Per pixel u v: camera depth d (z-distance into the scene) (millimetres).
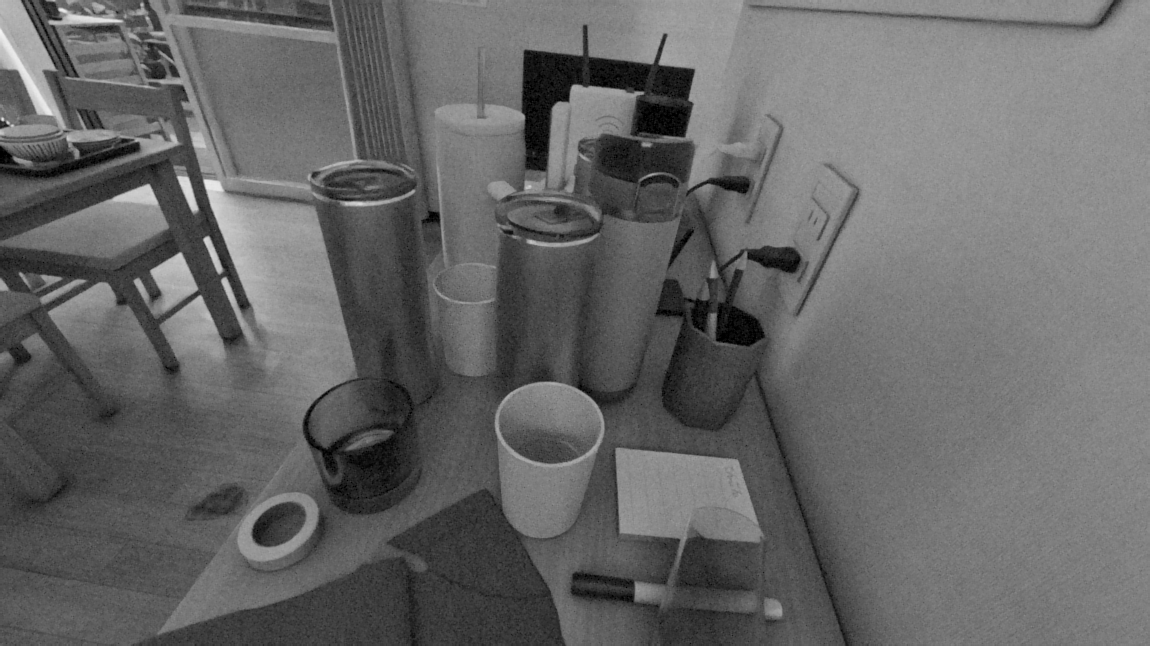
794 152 509
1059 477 192
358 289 342
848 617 311
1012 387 218
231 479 1332
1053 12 218
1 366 1601
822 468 367
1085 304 191
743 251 450
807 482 386
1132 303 175
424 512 350
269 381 1654
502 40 2233
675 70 2013
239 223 2611
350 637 270
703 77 2221
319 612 284
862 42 398
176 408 1520
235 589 296
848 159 394
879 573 288
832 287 390
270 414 1534
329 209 307
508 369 353
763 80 651
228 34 2410
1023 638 197
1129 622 162
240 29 2377
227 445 1423
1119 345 177
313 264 2324
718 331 441
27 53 2605
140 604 1059
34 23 2627
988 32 262
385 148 2526
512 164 477
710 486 382
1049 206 213
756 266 575
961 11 277
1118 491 171
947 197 276
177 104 1548
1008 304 226
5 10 2487
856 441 329
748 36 760
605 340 408
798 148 499
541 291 300
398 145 2512
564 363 346
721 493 377
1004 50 250
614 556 336
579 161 443
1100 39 201
